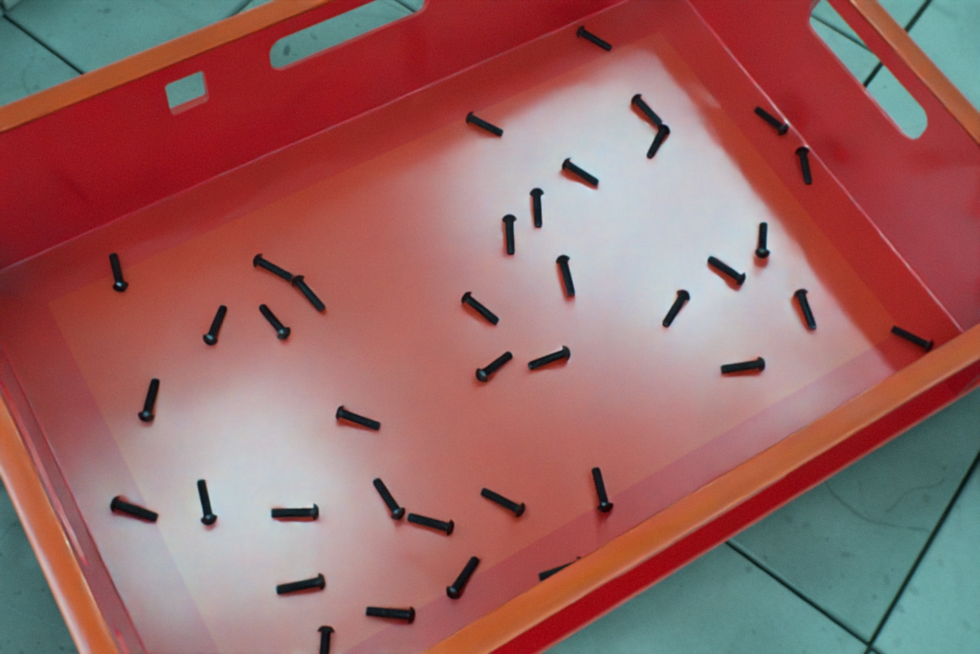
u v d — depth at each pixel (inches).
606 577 23.69
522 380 30.79
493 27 34.31
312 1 29.75
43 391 29.64
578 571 23.70
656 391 30.93
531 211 33.14
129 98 28.75
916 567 29.76
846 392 31.31
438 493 29.24
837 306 32.49
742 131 34.93
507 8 33.97
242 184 32.80
